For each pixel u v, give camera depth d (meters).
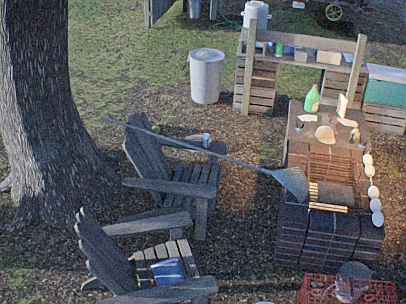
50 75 3.055
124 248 3.452
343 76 4.814
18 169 3.607
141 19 8.291
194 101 5.536
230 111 5.353
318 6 9.707
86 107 5.328
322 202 3.218
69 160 3.560
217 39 7.449
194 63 5.191
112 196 3.936
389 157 4.656
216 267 3.328
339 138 4.011
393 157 4.659
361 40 4.437
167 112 5.282
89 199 3.728
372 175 3.485
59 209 3.573
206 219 3.419
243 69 5.038
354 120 4.308
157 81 5.984
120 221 3.637
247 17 4.747
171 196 3.542
